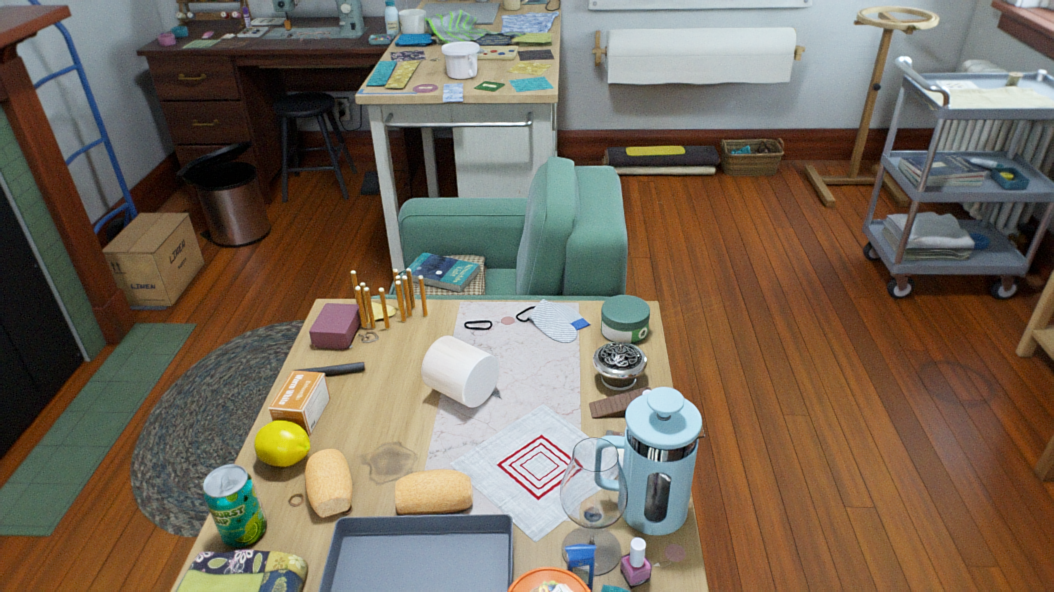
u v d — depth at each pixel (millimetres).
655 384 1352
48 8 2166
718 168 3846
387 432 1266
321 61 3205
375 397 1340
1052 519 1977
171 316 2852
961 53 3562
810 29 3541
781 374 2490
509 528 1078
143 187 3485
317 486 1108
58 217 2420
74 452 2260
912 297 2844
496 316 1537
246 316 2841
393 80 2428
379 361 1426
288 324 2787
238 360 2611
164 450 2258
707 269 3043
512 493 1146
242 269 3126
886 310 2778
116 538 1997
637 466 1015
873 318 2738
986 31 3351
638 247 3201
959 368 2494
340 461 1150
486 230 2252
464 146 2467
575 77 3726
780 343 2628
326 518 1118
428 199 2302
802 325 2713
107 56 3229
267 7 3596
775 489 2084
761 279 2972
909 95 3702
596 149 3924
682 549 1056
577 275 1831
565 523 1100
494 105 2380
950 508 2015
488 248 2288
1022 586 1816
